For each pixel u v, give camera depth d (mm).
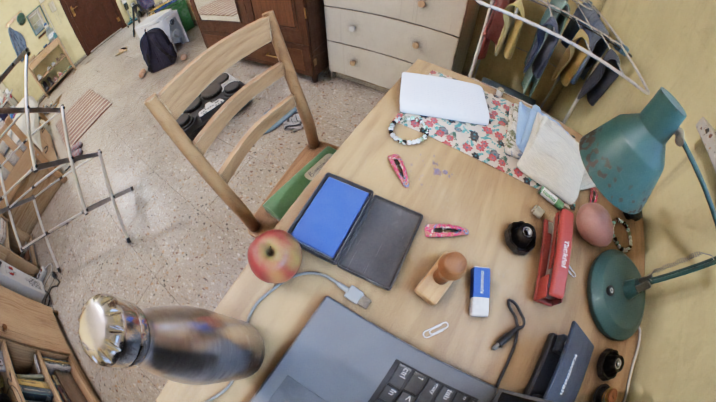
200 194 1241
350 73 1574
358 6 1162
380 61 1393
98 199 1223
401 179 381
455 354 266
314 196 363
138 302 937
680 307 185
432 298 282
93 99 1866
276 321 286
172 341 127
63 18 1913
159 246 1088
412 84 472
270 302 297
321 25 1361
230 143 1414
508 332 269
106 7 2626
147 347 104
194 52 2076
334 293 305
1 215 704
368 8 1147
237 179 1286
